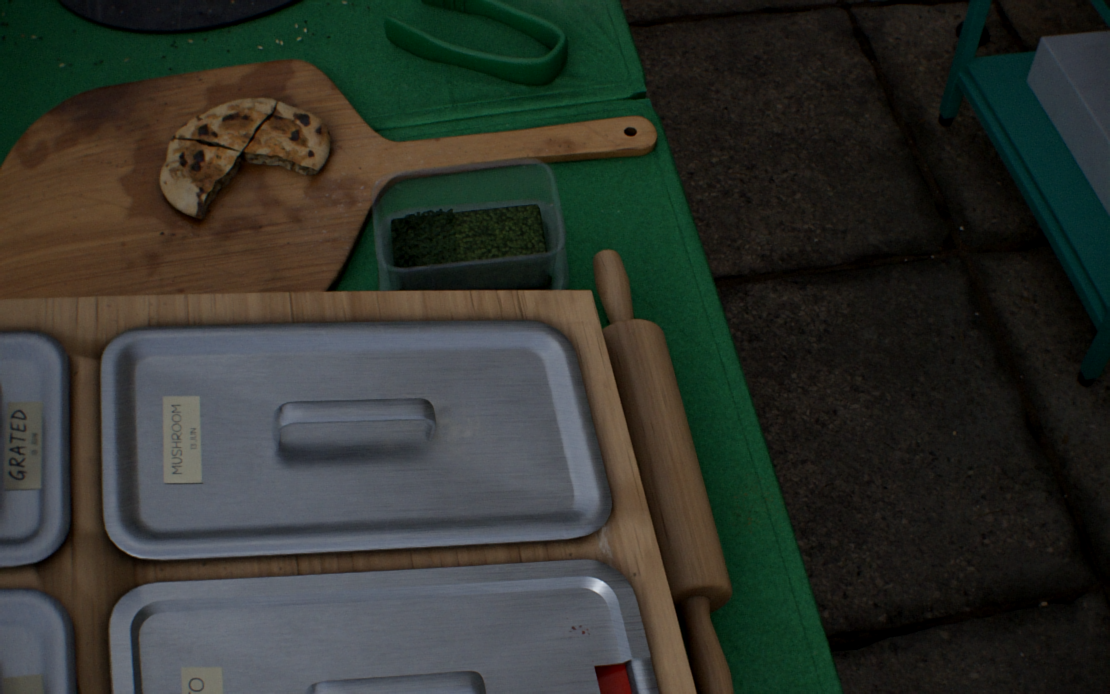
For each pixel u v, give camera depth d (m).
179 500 0.848
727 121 2.299
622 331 1.066
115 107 1.238
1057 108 2.100
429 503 0.895
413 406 0.899
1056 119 2.112
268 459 0.881
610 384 0.988
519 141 1.227
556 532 0.901
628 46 1.317
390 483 0.896
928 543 1.897
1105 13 1.738
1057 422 2.011
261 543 0.841
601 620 0.881
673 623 0.894
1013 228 2.207
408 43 1.289
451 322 0.973
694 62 2.373
